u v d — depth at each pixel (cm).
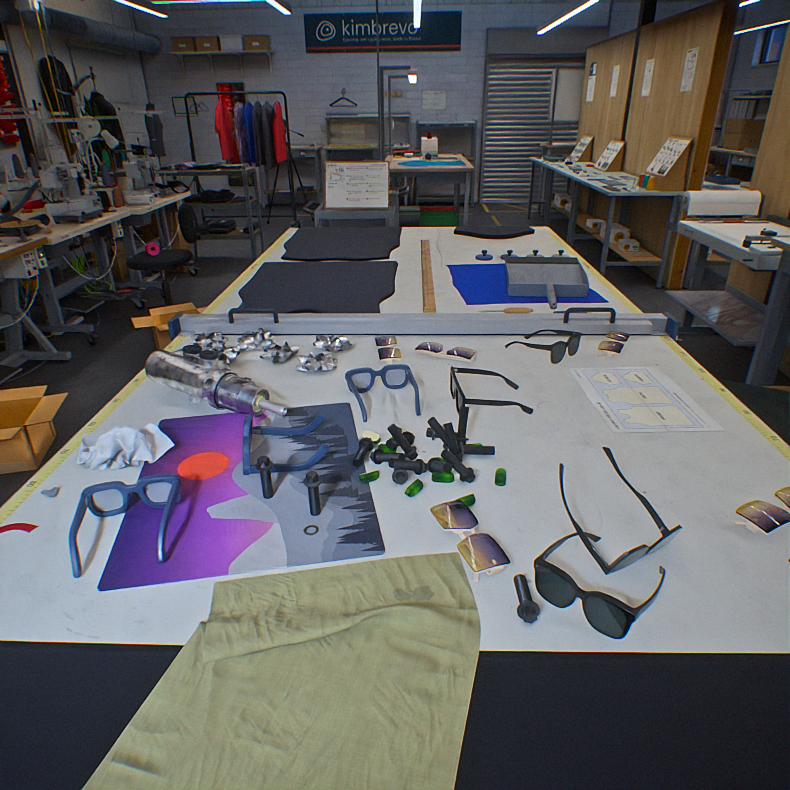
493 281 198.9
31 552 79.3
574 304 175.3
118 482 84.5
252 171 577.1
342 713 57.5
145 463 98.6
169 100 894.3
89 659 63.6
